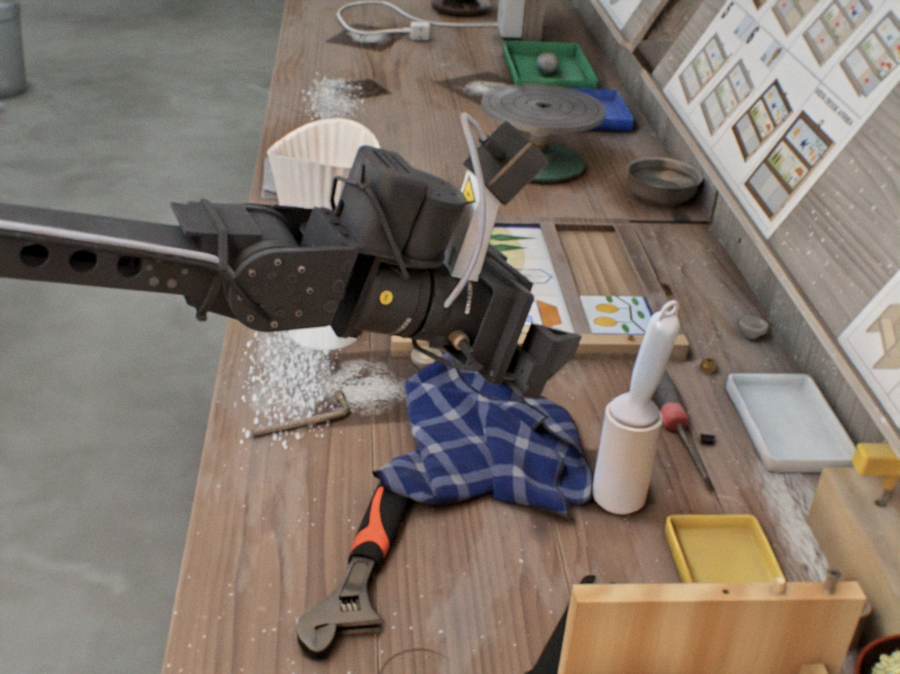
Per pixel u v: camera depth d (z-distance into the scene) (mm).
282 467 1108
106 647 1910
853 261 926
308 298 686
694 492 1115
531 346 764
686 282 1497
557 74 2208
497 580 991
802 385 1285
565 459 1140
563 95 1799
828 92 1067
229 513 1045
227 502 1058
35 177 3514
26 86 4172
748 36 1262
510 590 981
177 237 661
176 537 2153
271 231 684
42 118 3937
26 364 2623
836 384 1233
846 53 1068
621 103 2042
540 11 2316
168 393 2560
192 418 2484
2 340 2704
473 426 1160
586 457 1153
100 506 2216
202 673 882
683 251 1576
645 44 2120
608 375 1289
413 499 1078
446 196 706
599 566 1015
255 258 656
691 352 1343
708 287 1488
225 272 652
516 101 1761
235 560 992
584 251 1535
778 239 1037
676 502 1099
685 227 1644
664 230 1631
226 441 1138
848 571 994
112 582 2041
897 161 930
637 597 729
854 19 1081
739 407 1231
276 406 1196
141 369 2636
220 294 677
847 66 1057
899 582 920
